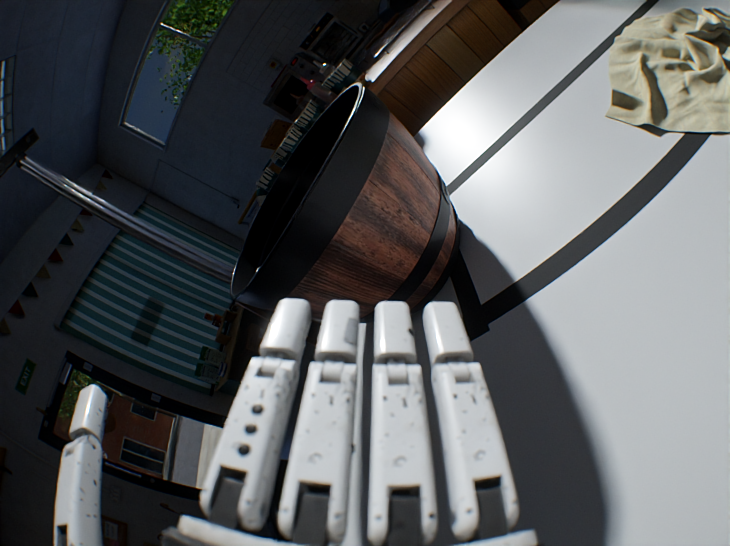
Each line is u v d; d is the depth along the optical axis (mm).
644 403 117
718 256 91
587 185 227
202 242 3765
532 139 315
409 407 71
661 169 152
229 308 3228
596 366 165
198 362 2760
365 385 389
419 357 334
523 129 335
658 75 148
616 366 150
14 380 1115
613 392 143
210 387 2680
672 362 109
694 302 106
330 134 421
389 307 110
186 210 3890
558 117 284
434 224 286
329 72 921
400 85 726
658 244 147
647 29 146
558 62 305
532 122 323
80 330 1956
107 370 1995
